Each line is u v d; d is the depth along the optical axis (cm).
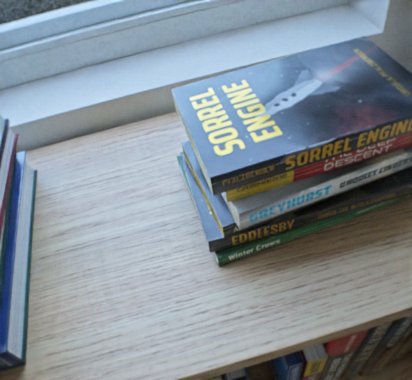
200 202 33.1
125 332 29.5
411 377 55.1
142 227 35.9
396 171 32.0
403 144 28.7
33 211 38.8
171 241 34.5
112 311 30.8
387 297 28.5
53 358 28.8
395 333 42.7
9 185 33.8
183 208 36.8
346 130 25.4
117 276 32.9
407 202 33.8
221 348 27.8
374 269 30.1
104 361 28.2
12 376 28.3
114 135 45.3
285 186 28.4
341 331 27.7
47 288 33.0
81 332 29.9
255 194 28.3
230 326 28.7
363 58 30.5
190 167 35.4
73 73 50.2
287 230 31.8
